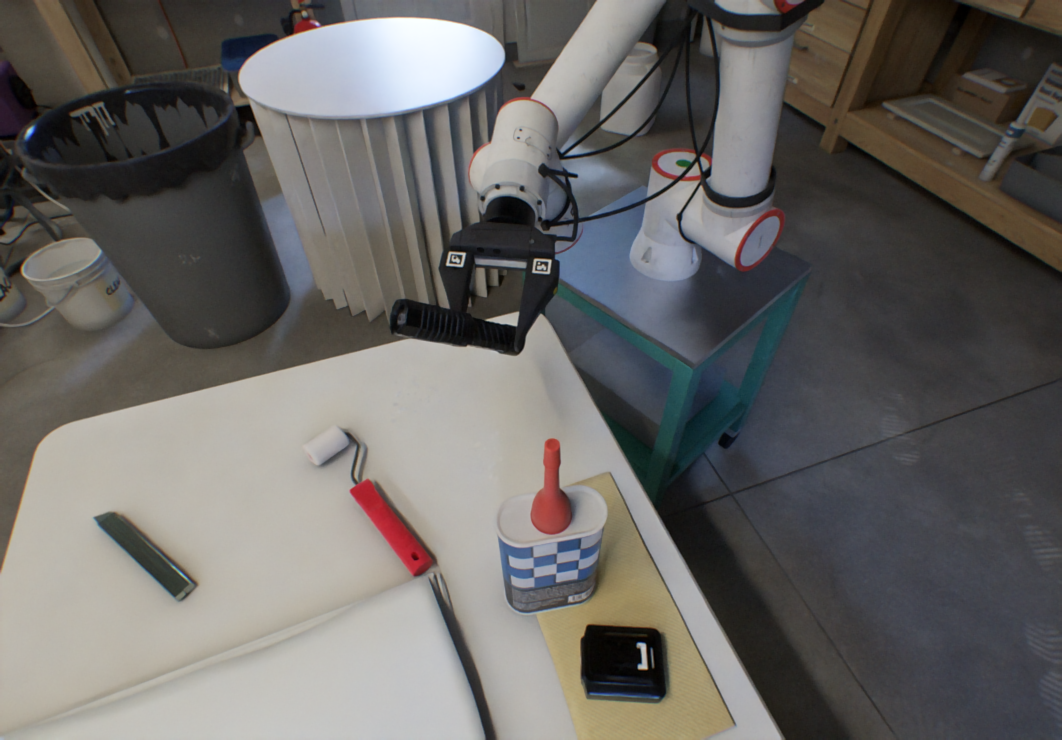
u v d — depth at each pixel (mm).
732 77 765
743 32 700
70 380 1875
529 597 577
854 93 2597
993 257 2231
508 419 791
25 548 674
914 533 1459
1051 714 1183
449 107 1622
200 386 1846
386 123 1551
